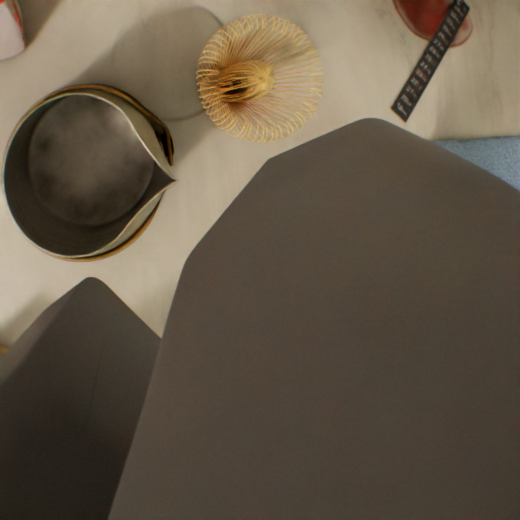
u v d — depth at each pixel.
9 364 0.056
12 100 0.258
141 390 0.071
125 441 0.062
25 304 0.296
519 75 0.376
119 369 0.069
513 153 0.391
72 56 0.263
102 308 0.073
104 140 0.284
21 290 0.293
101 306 0.073
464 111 0.365
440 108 0.357
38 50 0.254
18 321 0.297
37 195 0.279
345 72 0.324
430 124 0.358
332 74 0.321
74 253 0.215
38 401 0.052
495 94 0.372
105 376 0.065
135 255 0.313
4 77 0.251
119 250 0.217
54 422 0.053
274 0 0.293
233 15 0.288
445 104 0.357
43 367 0.055
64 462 0.052
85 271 0.305
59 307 0.065
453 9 0.335
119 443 0.061
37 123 0.266
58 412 0.054
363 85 0.331
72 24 0.257
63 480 0.052
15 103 0.259
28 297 0.296
